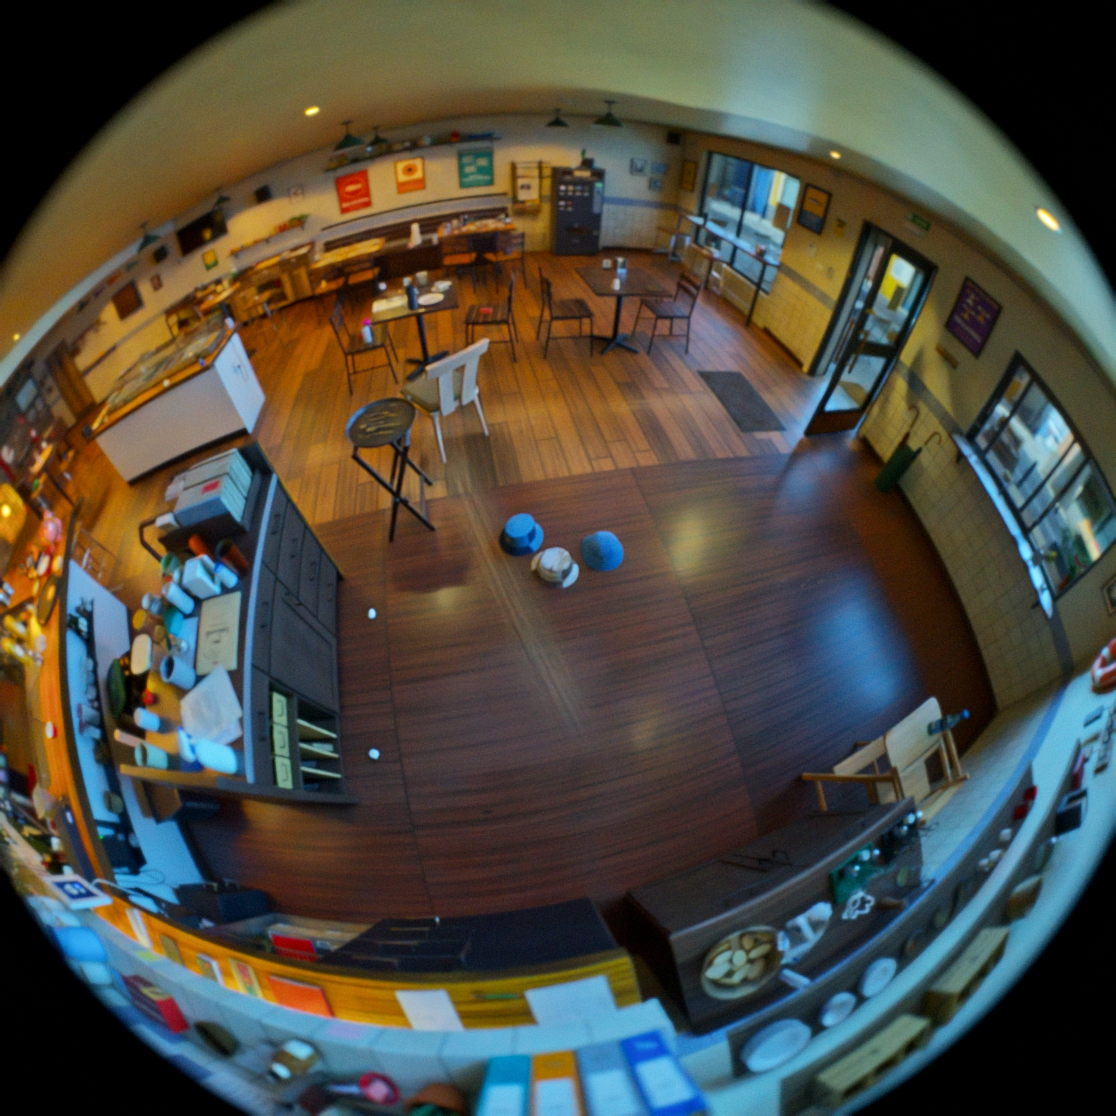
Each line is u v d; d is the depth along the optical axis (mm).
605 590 2423
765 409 3384
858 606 2383
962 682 2023
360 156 3239
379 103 1181
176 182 772
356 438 1974
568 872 1637
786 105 656
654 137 3707
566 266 5041
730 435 3160
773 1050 295
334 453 2973
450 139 3420
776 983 663
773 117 973
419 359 3530
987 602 1999
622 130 3601
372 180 3676
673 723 2035
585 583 2444
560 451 2975
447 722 2019
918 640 2233
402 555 2512
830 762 1864
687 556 2552
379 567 2465
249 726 1065
